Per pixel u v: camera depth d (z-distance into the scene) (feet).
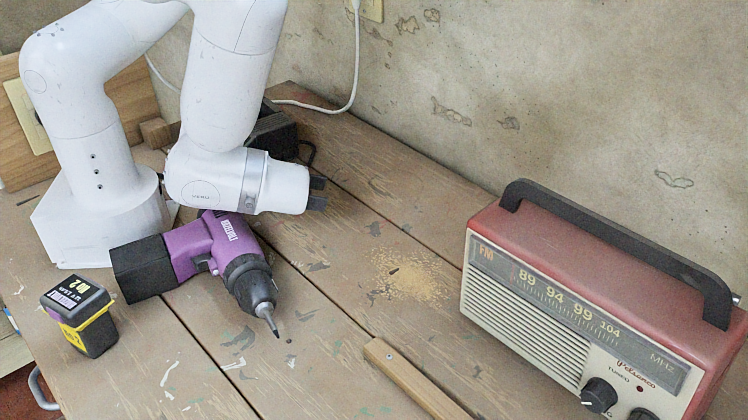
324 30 3.362
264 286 2.167
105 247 2.439
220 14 1.709
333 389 1.999
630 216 2.328
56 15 5.216
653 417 1.683
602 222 1.710
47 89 2.070
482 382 2.005
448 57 2.711
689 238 2.174
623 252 1.812
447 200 2.789
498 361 2.070
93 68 2.141
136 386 2.028
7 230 2.701
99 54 2.162
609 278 1.728
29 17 5.086
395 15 2.860
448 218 2.686
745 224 1.992
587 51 2.163
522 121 2.540
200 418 1.926
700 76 1.896
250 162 2.228
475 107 2.717
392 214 2.718
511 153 2.669
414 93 3.001
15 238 2.656
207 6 1.713
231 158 2.211
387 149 3.145
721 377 1.674
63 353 2.147
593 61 2.161
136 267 2.251
